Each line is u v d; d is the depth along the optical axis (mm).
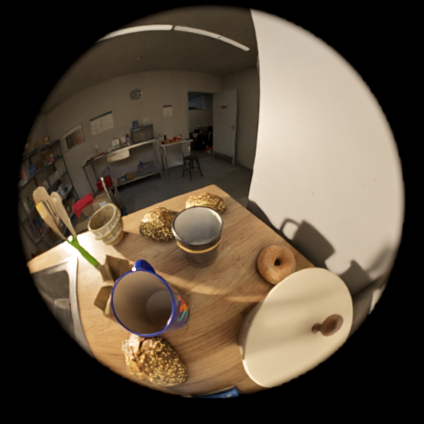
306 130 146
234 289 175
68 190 1401
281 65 101
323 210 165
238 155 3182
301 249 230
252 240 261
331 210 149
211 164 3207
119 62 605
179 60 1232
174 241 261
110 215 254
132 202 1886
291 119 161
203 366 54
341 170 113
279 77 125
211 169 2921
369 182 64
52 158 732
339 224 135
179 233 209
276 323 66
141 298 128
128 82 1305
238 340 93
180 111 2433
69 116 784
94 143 1623
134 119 1949
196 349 84
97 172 1983
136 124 1867
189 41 638
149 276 120
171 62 1255
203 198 321
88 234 243
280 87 139
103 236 185
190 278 194
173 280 188
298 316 64
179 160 3177
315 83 77
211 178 2524
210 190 432
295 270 185
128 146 1794
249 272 200
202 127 4930
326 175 144
